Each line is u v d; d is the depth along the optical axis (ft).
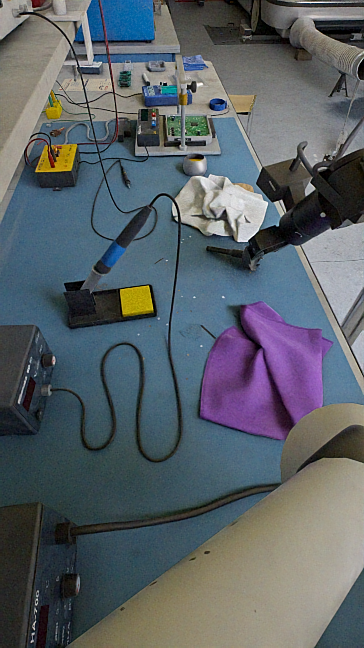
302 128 10.435
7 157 0.900
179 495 1.372
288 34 15.883
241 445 1.500
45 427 1.547
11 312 1.979
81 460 1.456
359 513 0.531
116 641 0.307
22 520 0.929
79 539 1.275
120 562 1.231
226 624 0.333
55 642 0.948
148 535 1.284
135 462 1.452
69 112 3.893
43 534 0.935
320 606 0.404
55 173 2.751
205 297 2.064
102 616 1.138
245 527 0.461
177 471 1.430
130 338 1.866
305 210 1.521
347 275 6.296
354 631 1.118
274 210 2.657
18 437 1.517
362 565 0.505
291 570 0.407
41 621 0.863
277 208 2.687
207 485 1.396
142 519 1.195
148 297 1.994
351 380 1.709
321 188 1.395
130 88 4.412
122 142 3.398
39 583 0.877
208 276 2.181
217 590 0.361
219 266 2.242
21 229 2.483
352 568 0.474
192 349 1.822
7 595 0.828
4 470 1.428
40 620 0.858
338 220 1.423
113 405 1.616
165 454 1.474
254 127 10.460
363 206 1.275
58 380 1.699
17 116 1.014
